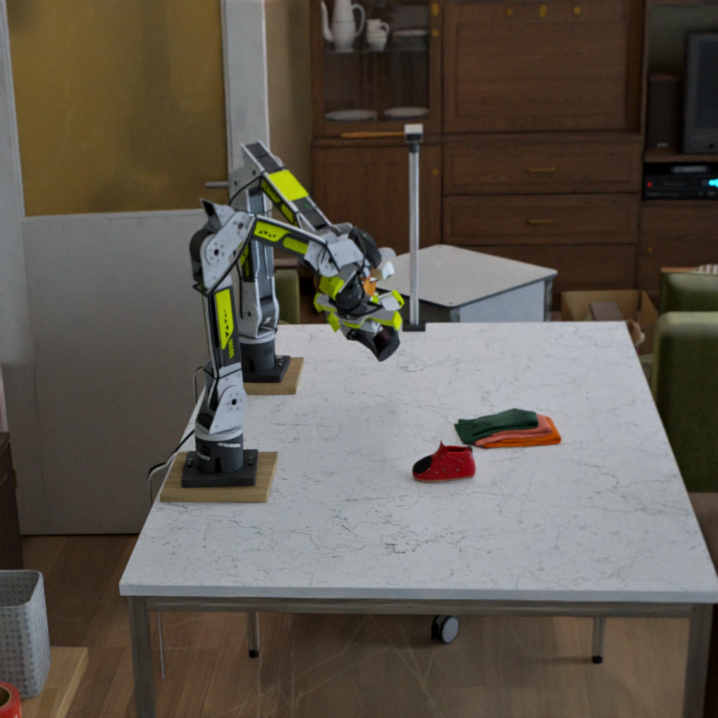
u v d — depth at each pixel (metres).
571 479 2.717
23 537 4.824
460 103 6.453
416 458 2.850
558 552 2.449
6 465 3.486
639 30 6.223
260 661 4.005
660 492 2.642
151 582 2.439
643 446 2.840
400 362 3.370
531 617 4.133
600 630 3.850
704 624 2.330
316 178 6.562
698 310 4.011
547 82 6.362
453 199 6.512
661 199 6.436
